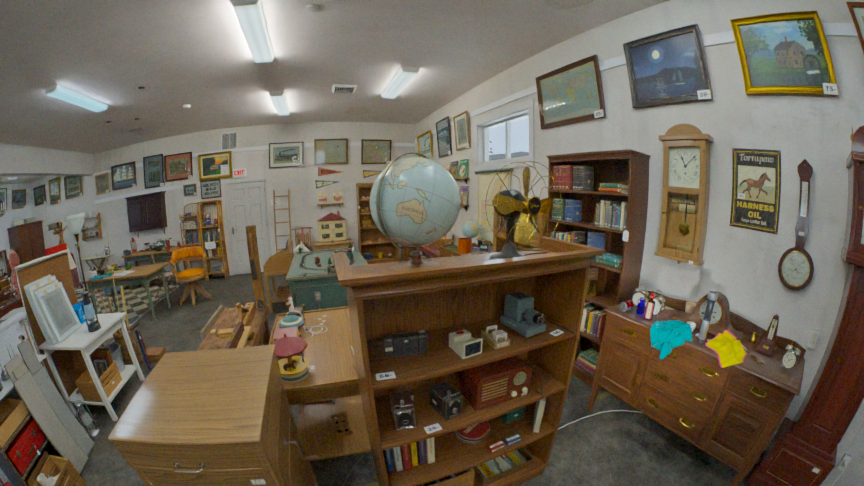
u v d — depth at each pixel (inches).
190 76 92.80
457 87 163.62
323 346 65.14
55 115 53.83
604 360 73.26
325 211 250.69
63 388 38.85
